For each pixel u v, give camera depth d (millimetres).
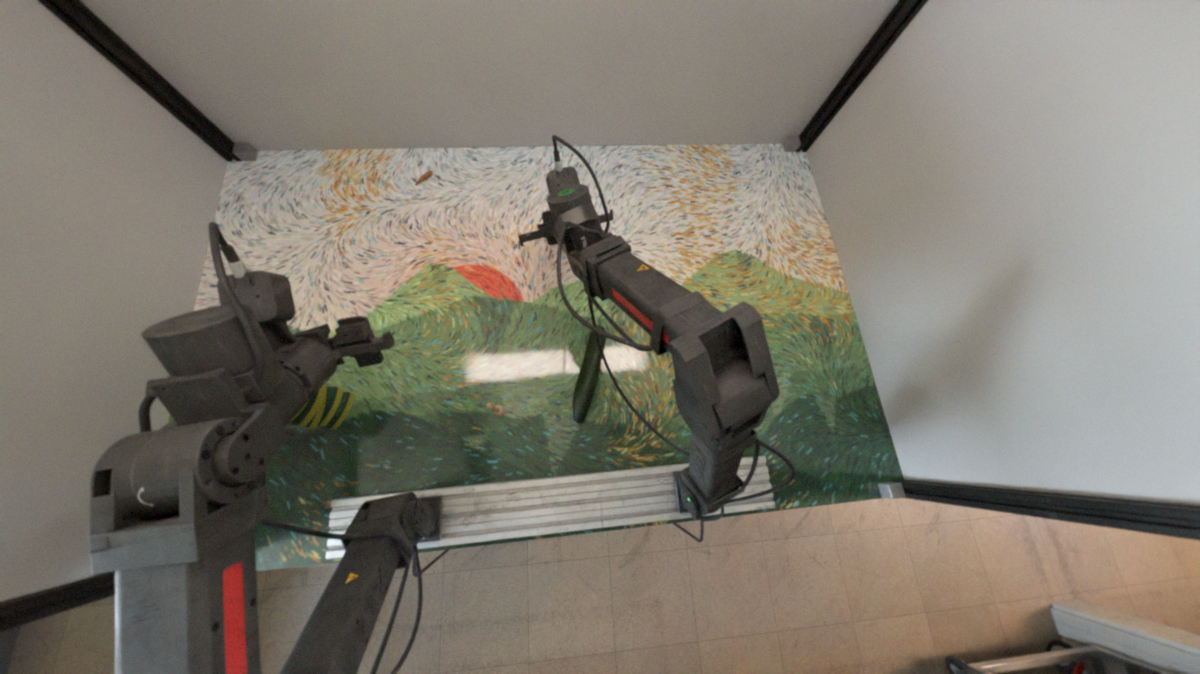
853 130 814
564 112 822
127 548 228
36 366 506
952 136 615
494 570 1374
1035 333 524
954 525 1548
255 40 630
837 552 1483
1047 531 1571
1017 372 548
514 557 1391
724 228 882
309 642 356
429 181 857
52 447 516
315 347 386
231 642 247
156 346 264
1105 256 452
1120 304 442
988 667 1272
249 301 339
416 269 793
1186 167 389
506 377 742
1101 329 459
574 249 553
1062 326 495
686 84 784
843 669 1369
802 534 1492
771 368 356
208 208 778
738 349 375
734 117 877
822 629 1401
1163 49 398
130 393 615
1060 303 495
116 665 221
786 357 801
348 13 606
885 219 750
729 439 376
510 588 1361
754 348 344
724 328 342
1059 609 1467
